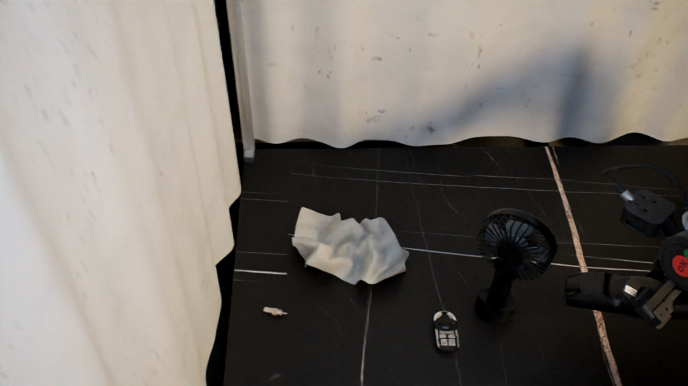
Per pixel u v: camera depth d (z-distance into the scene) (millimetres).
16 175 352
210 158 981
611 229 1197
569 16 1143
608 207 1232
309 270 1126
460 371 1009
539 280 1122
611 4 1133
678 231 821
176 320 749
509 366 1017
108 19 507
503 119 1322
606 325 1068
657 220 818
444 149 1326
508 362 1021
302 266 1131
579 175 1284
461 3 1114
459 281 1117
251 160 1285
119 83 534
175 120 760
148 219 625
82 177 477
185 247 827
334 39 1149
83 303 481
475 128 1333
